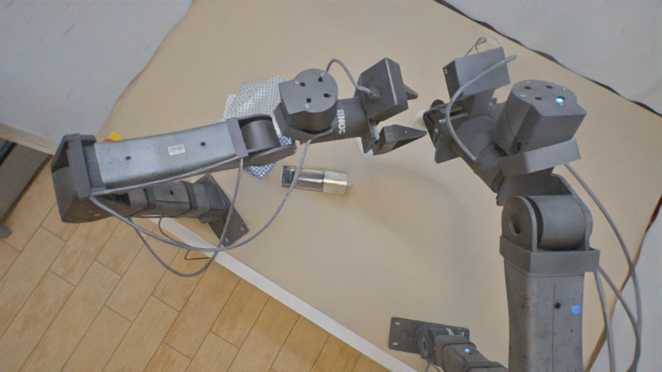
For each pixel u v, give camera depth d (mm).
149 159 407
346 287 783
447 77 398
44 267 1542
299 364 1471
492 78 381
